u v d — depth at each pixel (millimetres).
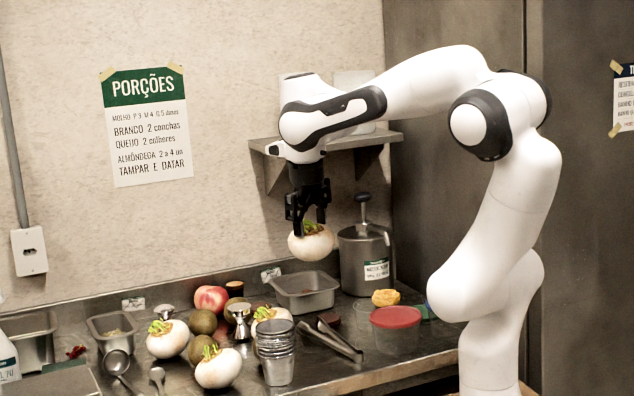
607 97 1725
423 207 2183
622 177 1786
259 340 1672
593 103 1713
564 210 1737
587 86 1697
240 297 2042
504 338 1457
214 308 2078
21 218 1966
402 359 1783
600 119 1729
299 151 1560
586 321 1825
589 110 1712
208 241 2196
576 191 1740
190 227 2167
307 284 2226
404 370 1772
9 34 1896
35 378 1685
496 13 1747
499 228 1350
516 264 1451
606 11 1680
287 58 2186
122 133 2044
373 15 2265
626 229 1821
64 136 1990
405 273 2345
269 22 2147
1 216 1967
